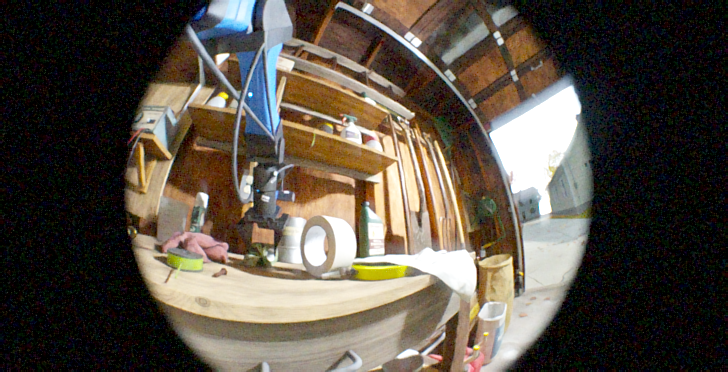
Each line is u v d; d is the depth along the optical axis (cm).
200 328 5.2
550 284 57.7
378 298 15.2
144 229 20.4
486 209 127.4
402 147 127.8
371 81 136.2
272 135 23.4
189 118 38.1
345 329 12.8
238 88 53.5
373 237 57.3
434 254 35.7
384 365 21.6
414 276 21.4
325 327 12.0
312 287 17.3
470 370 22.6
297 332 10.4
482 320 45.8
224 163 52.8
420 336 16.9
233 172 13.3
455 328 22.8
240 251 40.7
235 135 11.6
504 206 137.3
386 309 16.2
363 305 14.0
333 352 10.8
